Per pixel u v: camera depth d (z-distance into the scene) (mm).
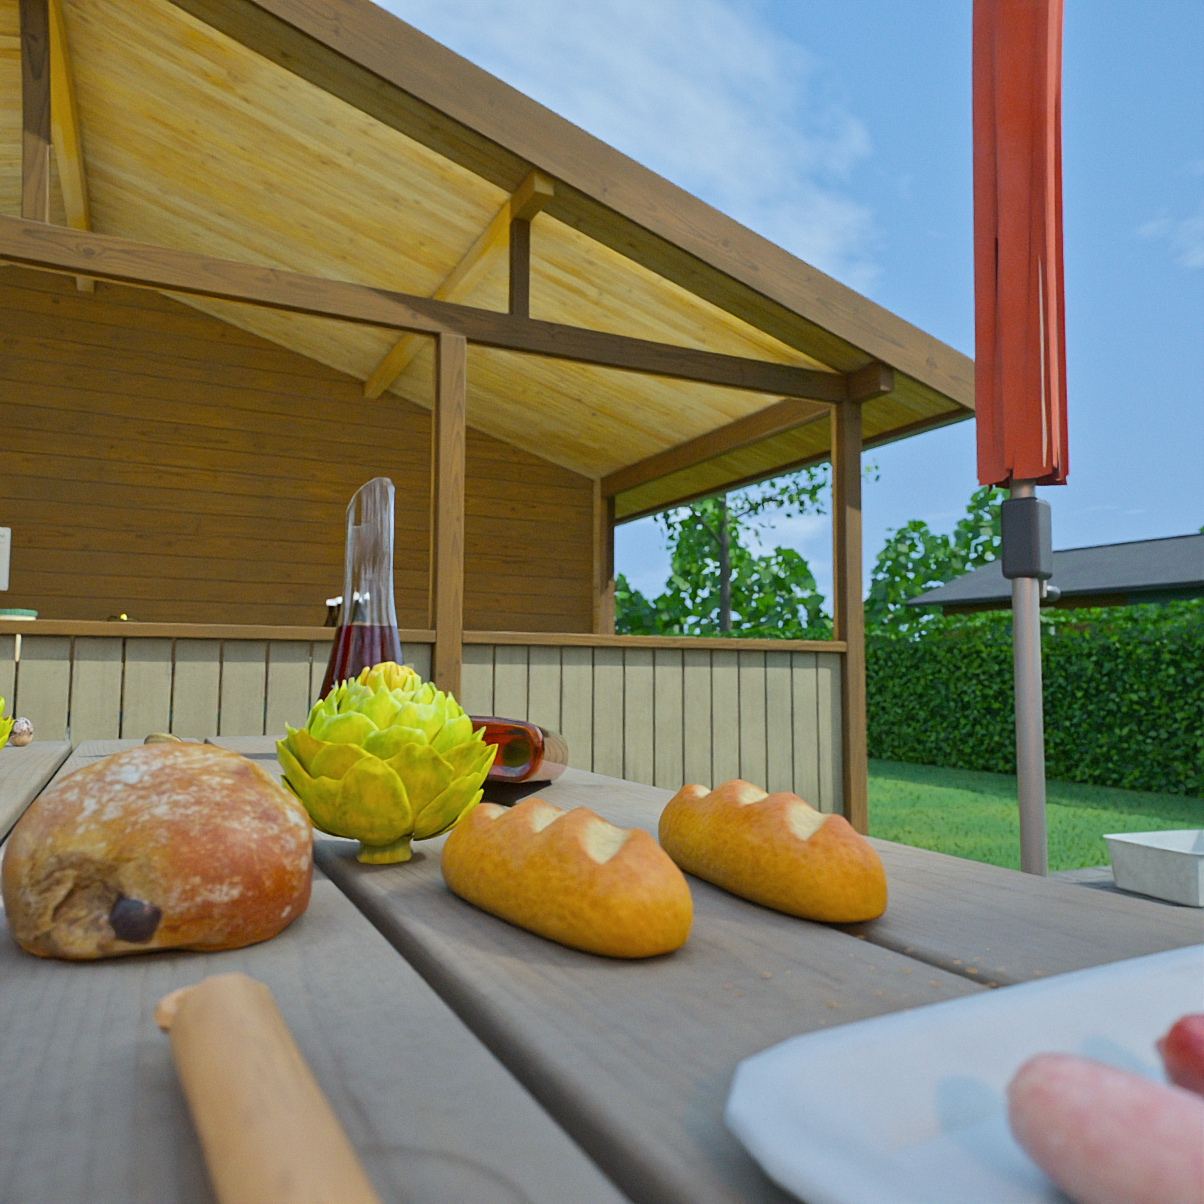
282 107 3176
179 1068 188
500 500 5723
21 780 772
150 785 306
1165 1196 137
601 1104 198
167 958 295
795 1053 188
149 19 2945
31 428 4659
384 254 3948
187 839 296
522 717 3175
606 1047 226
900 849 490
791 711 3686
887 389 3717
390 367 4857
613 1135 189
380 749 413
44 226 2623
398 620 5396
